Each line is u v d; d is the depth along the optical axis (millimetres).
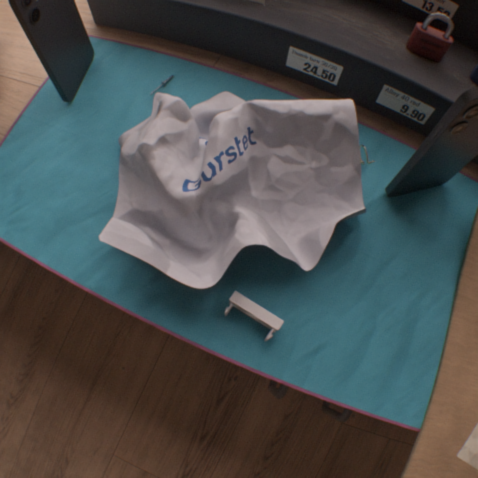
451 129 234
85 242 342
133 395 900
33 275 985
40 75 405
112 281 332
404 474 281
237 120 304
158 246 307
